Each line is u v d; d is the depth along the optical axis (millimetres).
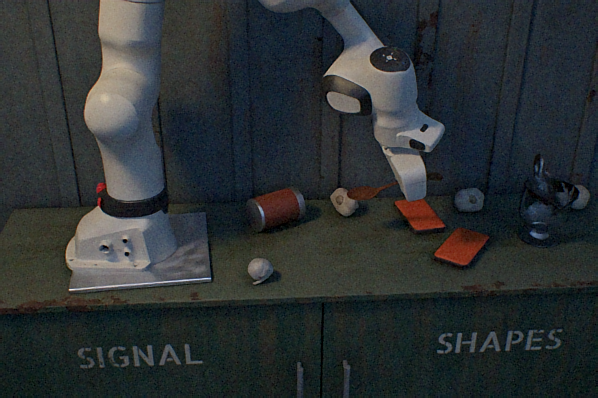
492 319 1467
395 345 1484
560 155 1735
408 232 1607
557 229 1617
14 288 1424
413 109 1347
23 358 1444
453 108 1661
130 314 1408
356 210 1694
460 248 1516
